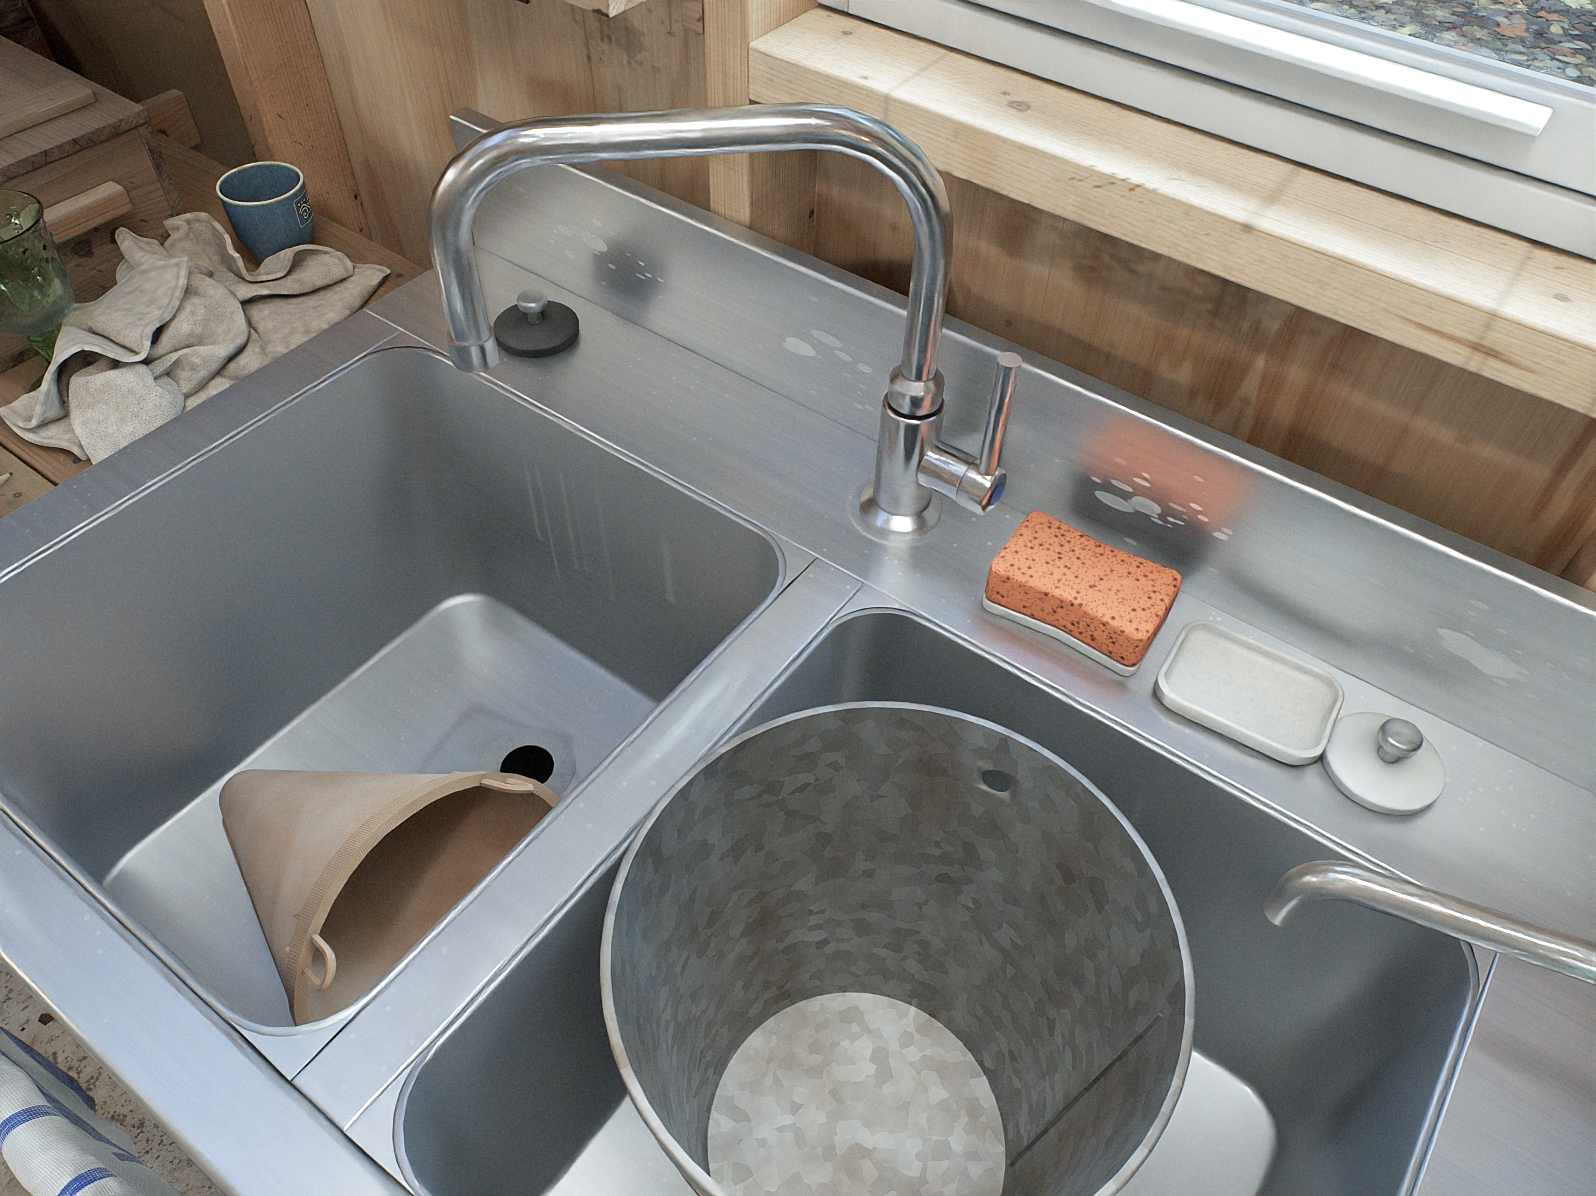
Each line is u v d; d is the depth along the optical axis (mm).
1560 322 582
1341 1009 747
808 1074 862
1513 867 662
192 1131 549
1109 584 742
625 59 957
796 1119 841
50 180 990
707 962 768
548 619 1121
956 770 712
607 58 968
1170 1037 580
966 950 821
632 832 661
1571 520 721
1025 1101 805
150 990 592
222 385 1018
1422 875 657
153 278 1011
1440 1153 559
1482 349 603
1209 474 723
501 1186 738
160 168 1062
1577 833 678
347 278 1128
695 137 592
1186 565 779
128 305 996
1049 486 809
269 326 1061
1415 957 670
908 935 844
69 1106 709
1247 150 688
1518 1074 585
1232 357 792
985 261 865
